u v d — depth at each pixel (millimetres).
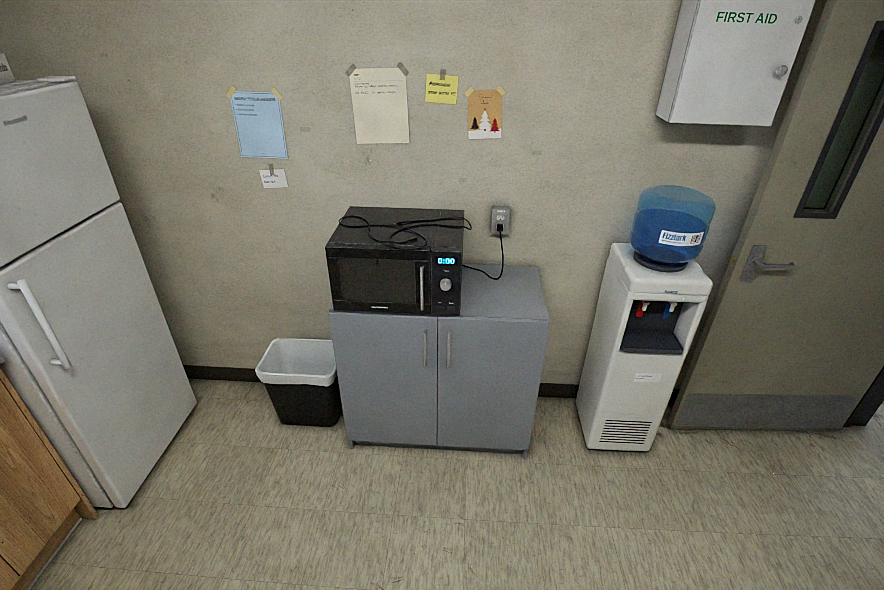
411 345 1851
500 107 1767
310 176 1959
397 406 2040
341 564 1774
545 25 1612
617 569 1767
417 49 1677
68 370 1600
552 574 1751
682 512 1971
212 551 1807
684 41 1518
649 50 1633
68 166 1564
